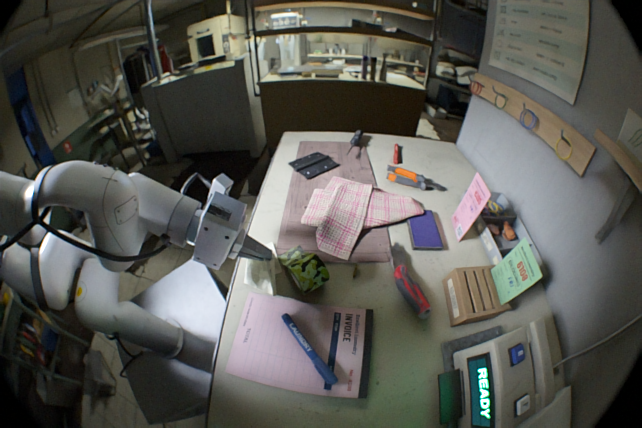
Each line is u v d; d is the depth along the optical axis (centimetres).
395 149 66.4
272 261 32.6
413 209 44.3
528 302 25.6
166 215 23.0
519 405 6.7
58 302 11.9
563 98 18.5
